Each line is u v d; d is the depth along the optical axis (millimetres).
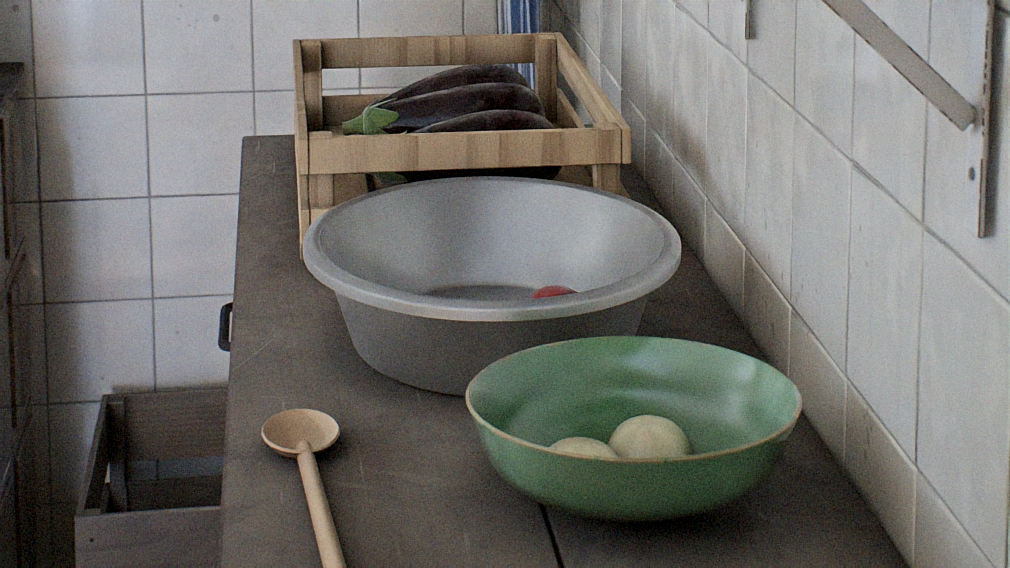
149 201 2995
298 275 1823
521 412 1410
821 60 1447
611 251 1727
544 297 1482
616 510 1262
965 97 1148
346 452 1433
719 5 1776
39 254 2987
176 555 2594
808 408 1513
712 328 1683
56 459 3049
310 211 1833
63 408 3035
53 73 2939
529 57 2294
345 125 2106
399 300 1483
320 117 2254
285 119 2995
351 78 2996
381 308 1522
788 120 1546
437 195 1787
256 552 1281
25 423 2942
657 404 1439
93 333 3019
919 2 1225
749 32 1642
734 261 1745
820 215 1462
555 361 1437
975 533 1156
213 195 3005
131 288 3014
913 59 1094
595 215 1752
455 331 1495
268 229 1963
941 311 1201
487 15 3004
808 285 1501
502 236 1789
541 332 1498
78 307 3009
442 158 1838
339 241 1686
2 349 2689
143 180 2986
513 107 2097
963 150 1153
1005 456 1103
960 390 1172
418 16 2991
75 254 2994
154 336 3034
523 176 1991
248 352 1630
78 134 2961
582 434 1418
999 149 1097
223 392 2990
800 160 1513
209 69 2967
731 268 1757
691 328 1683
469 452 1431
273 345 1646
